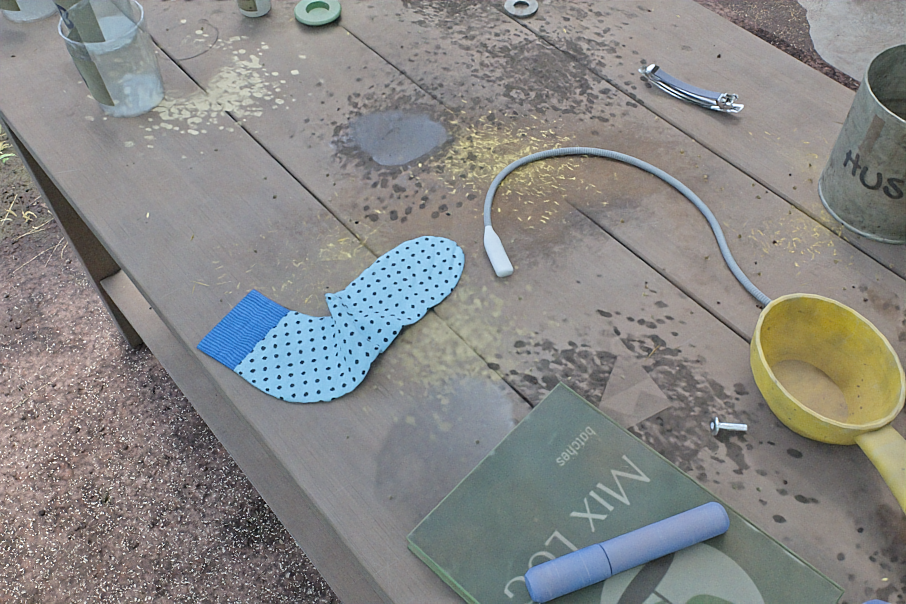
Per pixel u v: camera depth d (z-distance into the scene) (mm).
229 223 713
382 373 622
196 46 856
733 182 726
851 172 663
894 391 553
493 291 664
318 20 858
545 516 537
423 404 606
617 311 648
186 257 692
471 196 722
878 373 575
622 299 656
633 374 616
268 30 869
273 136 775
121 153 767
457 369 622
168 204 728
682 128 768
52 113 802
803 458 573
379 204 720
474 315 650
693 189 721
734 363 619
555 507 540
